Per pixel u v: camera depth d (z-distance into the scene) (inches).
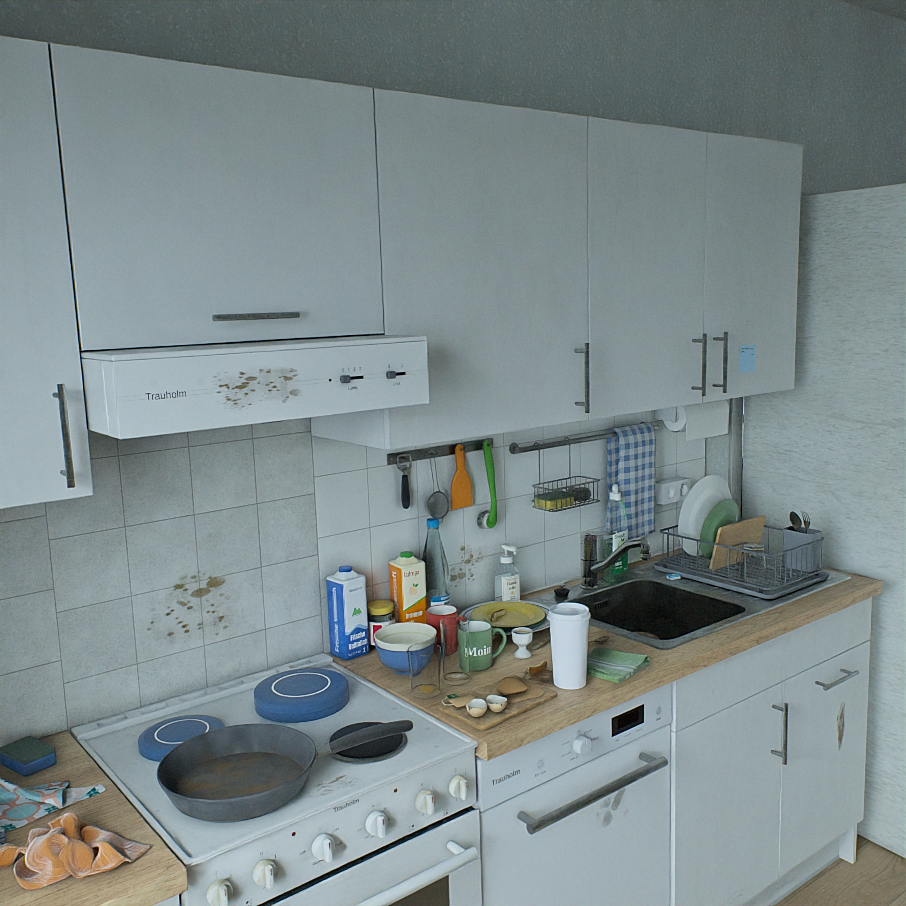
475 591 100.82
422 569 91.64
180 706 78.93
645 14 107.57
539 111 82.13
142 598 77.80
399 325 75.42
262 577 84.54
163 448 77.47
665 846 88.51
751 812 96.64
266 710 76.65
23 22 67.92
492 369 82.09
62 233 58.76
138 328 62.35
